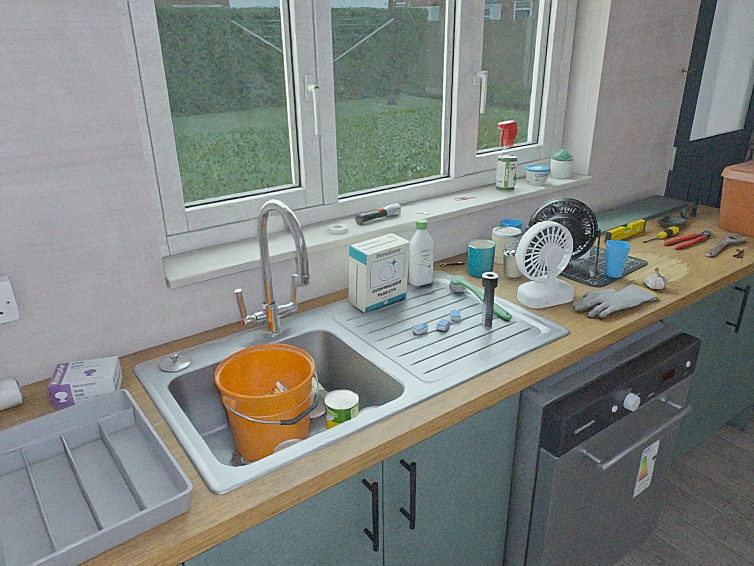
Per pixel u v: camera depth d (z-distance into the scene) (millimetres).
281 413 1225
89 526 907
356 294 1574
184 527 906
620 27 2067
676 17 2243
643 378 1461
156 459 1044
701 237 2027
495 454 1395
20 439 1077
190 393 1327
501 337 1443
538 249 1562
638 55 2180
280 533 1055
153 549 869
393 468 1185
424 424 1134
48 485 989
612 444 1488
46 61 1108
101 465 1032
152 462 1037
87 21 1126
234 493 970
